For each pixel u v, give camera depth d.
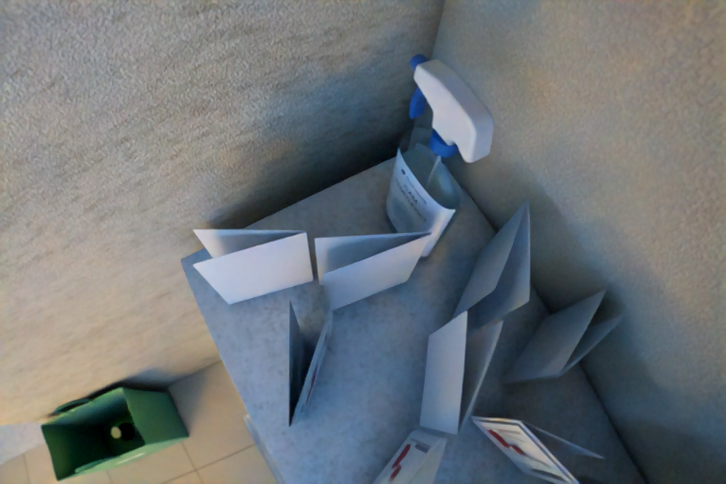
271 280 0.446
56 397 0.791
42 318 0.494
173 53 0.288
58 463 0.825
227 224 0.569
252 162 0.476
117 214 0.418
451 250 0.507
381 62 0.431
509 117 0.393
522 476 0.393
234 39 0.309
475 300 0.396
